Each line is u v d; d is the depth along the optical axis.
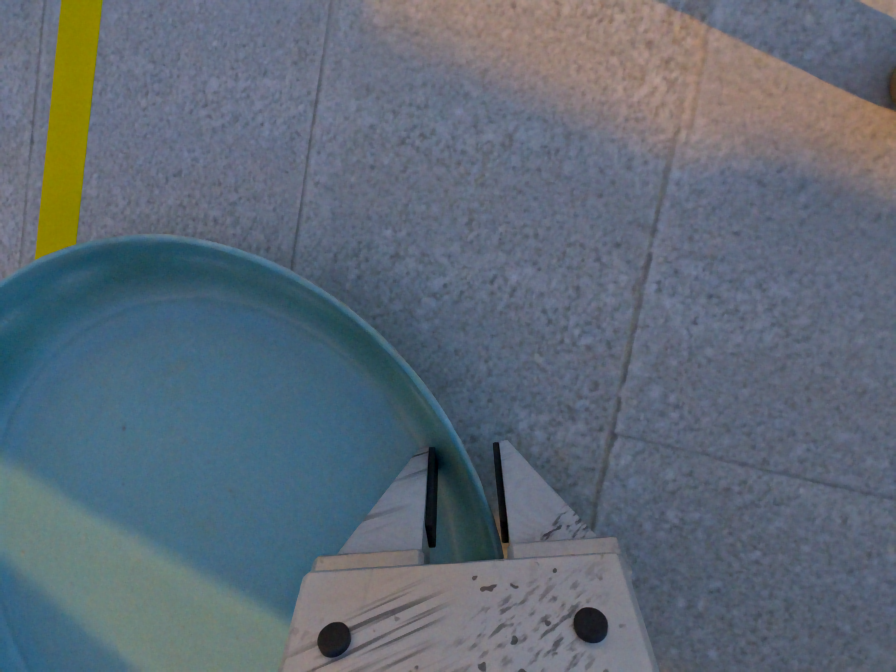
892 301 0.160
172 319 0.205
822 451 0.167
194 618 0.211
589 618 0.100
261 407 0.199
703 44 0.166
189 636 0.212
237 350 0.200
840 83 0.159
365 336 0.172
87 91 0.214
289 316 0.193
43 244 0.223
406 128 0.188
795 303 0.165
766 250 0.166
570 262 0.179
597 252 0.177
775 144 0.164
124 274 0.197
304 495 0.198
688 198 0.170
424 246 0.189
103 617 0.221
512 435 0.187
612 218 0.175
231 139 0.202
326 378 0.194
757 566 0.173
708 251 0.170
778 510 0.170
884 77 0.157
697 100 0.168
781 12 0.161
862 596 0.167
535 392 0.184
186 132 0.206
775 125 0.164
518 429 0.186
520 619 0.103
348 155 0.193
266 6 0.196
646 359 0.176
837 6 0.158
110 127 0.213
